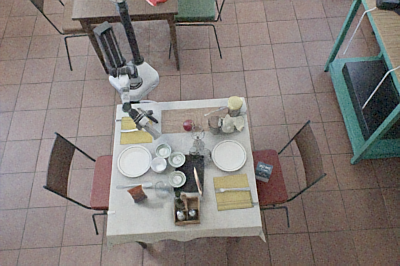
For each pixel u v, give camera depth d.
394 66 2.062
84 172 2.804
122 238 1.874
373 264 2.397
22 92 3.213
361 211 2.574
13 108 3.130
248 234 1.909
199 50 3.380
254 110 3.027
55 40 3.509
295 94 3.092
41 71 3.324
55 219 2.630
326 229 2.521
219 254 2.464
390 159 2.762
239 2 3.675
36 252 2.519
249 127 2.947
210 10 2.988
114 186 1.943
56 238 2.561
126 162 2.003
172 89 3.169
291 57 3.293
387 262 2.400
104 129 2.992
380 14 2.266
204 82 3.193
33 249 2.530
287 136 2.892
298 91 3.105
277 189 2.201
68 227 2.597
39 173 2.816
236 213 1.844
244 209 1.853
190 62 3.313
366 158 2.647
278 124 2.952
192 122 2.042
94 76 3.272
